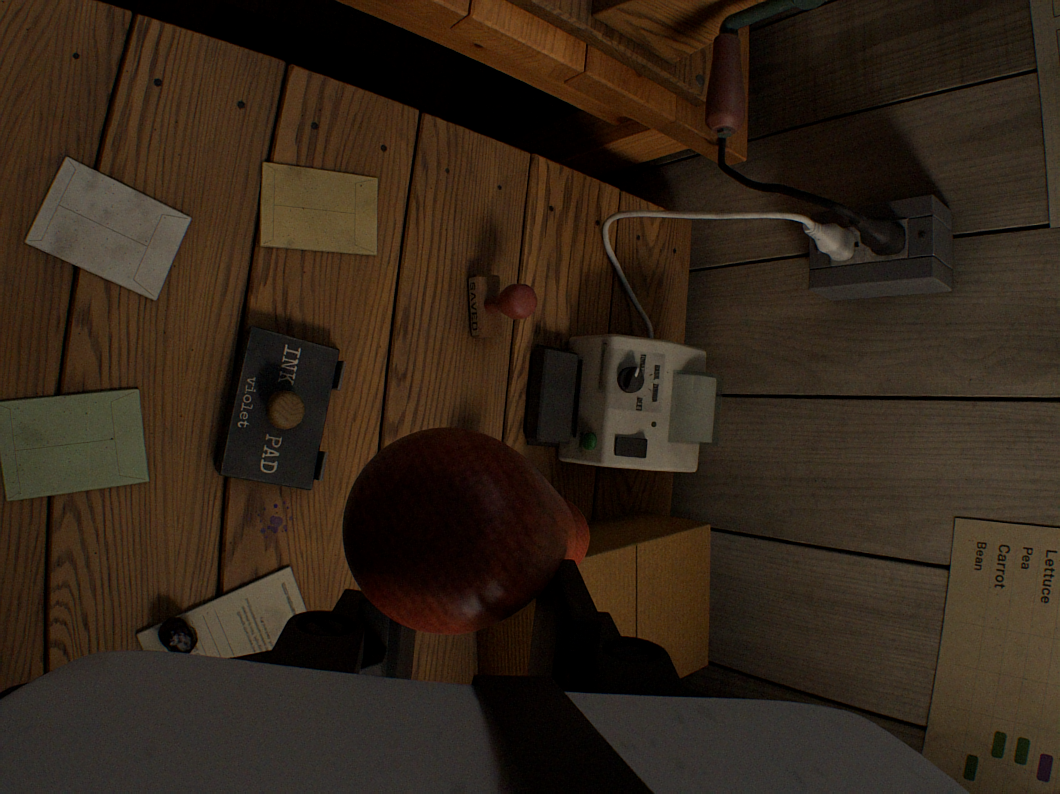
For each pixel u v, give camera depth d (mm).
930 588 527
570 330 636
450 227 553
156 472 411
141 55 396
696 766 57
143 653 68
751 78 732
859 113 627
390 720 60
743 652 658
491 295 559
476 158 568
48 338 367
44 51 356
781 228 686
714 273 747
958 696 491
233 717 56
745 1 483
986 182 526
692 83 612
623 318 680
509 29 503
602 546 554
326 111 483
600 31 537
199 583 427
